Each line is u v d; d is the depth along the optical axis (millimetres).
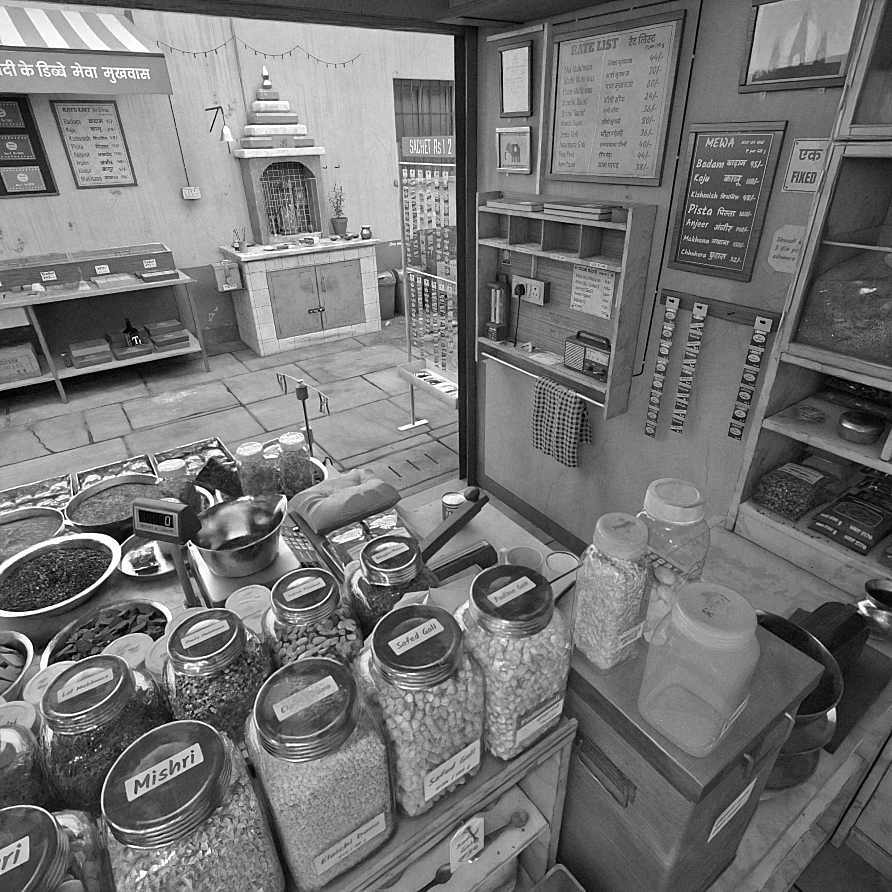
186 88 4599
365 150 5616
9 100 4031
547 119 2053
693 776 539
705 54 1546
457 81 2321
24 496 1849
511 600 556
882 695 1090
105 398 4421
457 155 2451
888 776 1379
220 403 4285
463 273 2710
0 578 1364
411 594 701
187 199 4908
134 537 1540
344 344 5450
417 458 3489
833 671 843
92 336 4902
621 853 695
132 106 4447
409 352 3615
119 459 3563
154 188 4740
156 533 1115
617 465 2270
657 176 1747
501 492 3034
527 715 576
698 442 1926
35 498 1835
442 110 6015
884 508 1397
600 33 1764
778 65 1402
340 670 488
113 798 397
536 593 565
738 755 563
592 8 1781
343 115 5369
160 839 382
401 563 747
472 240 2568
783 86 1402
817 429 1309
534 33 1991
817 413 1335
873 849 1464
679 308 1822
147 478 1748
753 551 1469
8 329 4550
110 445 3733
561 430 2303
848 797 1435
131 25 3990
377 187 5833
